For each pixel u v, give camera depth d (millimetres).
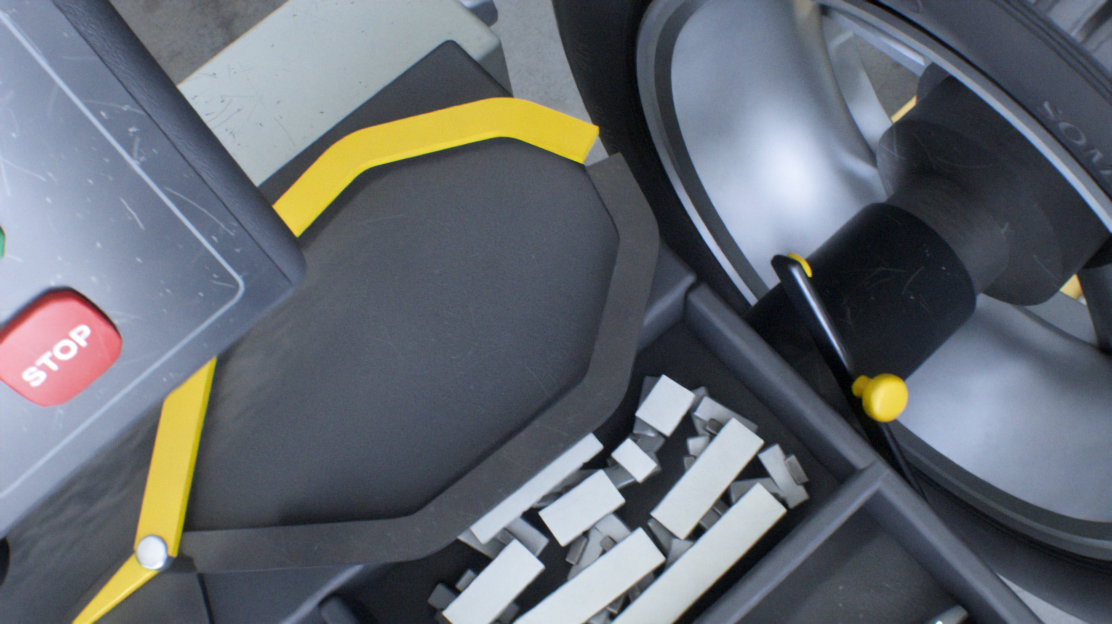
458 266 481
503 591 454
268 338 477
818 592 461
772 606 461
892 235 570
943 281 562
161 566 433
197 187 258
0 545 447
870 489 431
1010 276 604
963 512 738
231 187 267
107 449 466
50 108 221
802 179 789
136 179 245
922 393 768
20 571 450
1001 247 580
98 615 430
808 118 764
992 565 727
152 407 292
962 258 571
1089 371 701
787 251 799
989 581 413
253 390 469
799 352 550
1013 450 706
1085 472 646
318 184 487
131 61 230
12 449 267
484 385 460
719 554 451
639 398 499
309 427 461
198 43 1612
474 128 490
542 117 488
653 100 704
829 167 785
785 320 561
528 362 462
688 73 683
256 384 470
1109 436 654
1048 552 664
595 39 670
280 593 437
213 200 263
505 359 464
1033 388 724
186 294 275
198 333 285
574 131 484
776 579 422
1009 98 397
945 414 753
